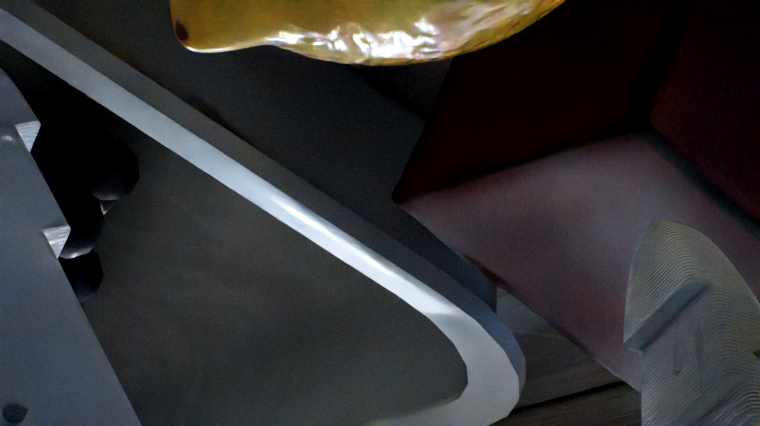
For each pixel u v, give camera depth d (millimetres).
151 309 425
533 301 241
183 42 165
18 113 118
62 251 338
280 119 279
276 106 280
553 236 223
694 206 205
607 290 231
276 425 378
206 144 261
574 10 226
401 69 297
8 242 109
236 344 414
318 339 375
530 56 227
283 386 383
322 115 285
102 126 348
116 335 450
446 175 223
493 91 229
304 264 369
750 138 204
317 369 370
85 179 333
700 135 198
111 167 331
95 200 340
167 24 273
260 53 283
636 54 204
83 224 336
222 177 268
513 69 229
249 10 163
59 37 252
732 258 212
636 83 200
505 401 303
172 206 369
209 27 164
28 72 340
